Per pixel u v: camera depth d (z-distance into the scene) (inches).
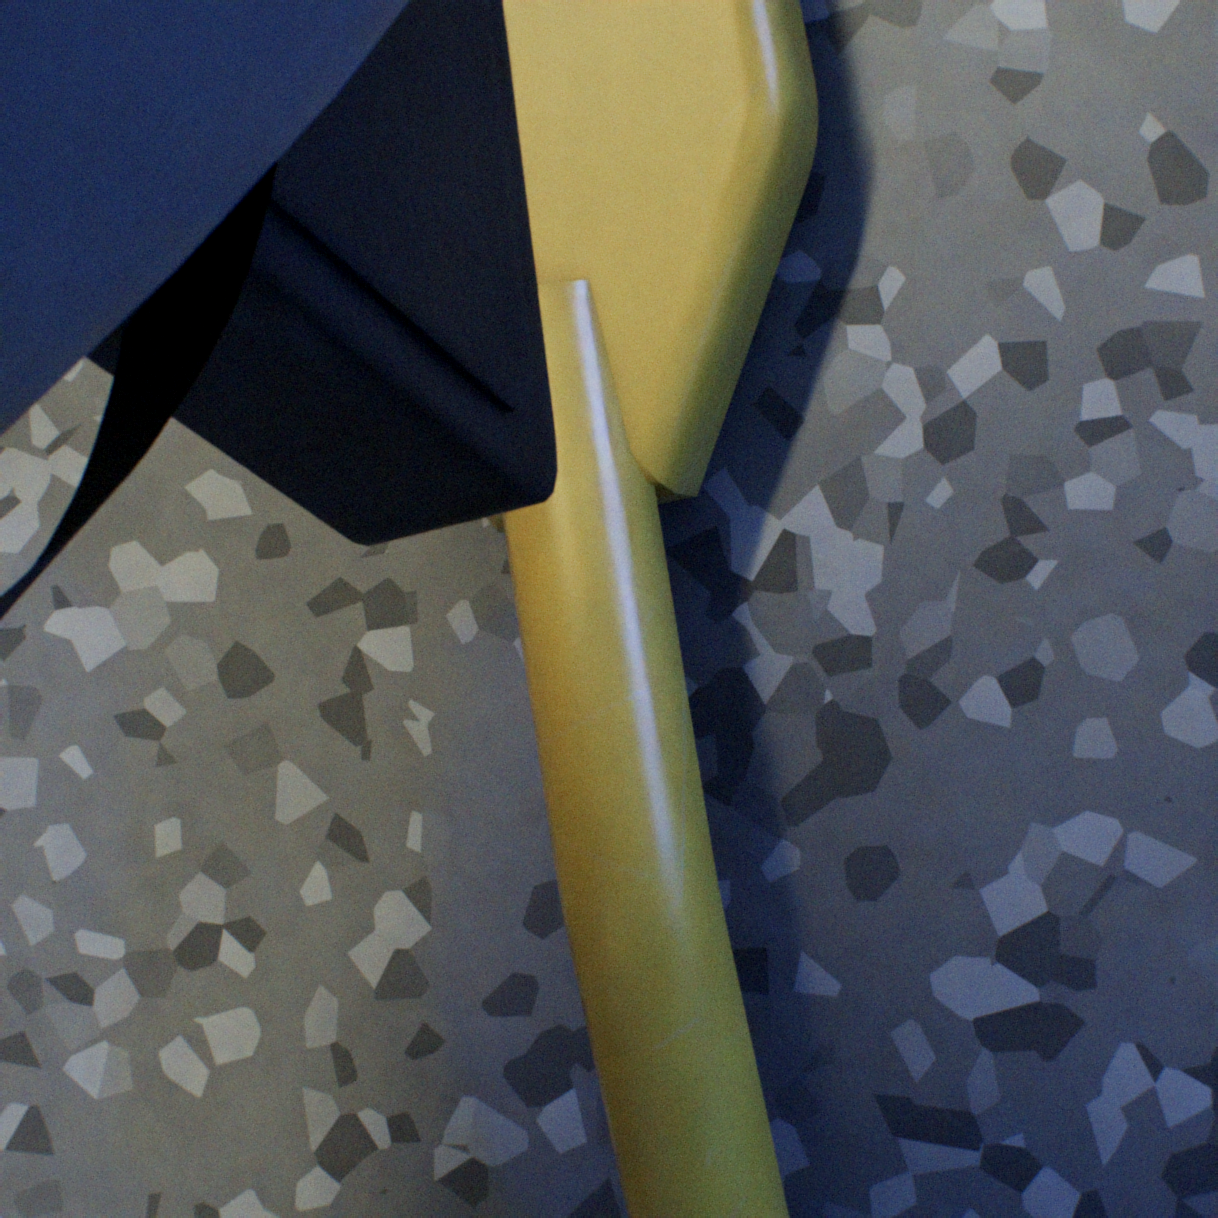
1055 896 5.21
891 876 5.28
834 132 5.31
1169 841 5.15
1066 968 5.20
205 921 5.63
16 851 5.73
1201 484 5.14
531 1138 5.46
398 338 2.28
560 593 5.01
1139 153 5.17
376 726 5.54
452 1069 5.50
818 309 5.32
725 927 5.01
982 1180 5.24
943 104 5.26
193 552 5.63
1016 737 5.22
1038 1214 5.21
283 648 5.58
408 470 2.40
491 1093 5.48
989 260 5.24
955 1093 5.25
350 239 2.21
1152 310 5.16
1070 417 5.20
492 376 2.44
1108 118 5.18
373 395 2.26
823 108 5.31
